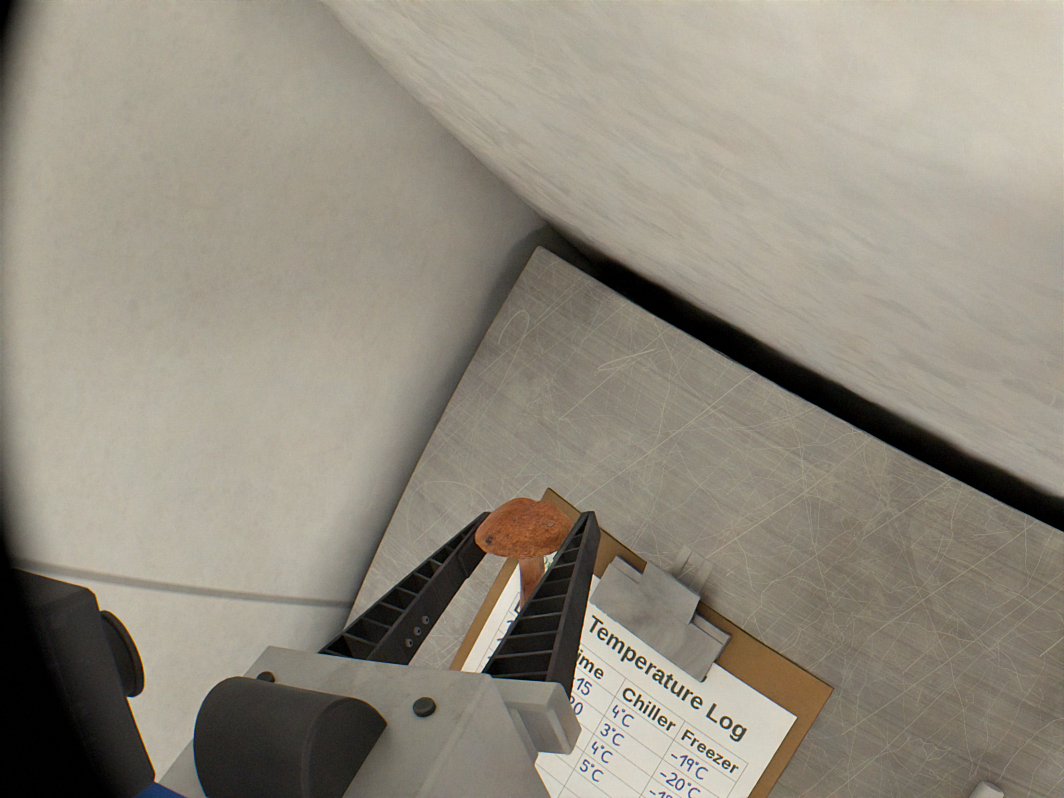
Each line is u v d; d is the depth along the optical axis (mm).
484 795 161
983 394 374
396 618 231
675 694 505
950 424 503
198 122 305
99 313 273
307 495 471
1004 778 496
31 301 227
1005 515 548
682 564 534
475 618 515
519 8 214
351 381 488
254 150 349
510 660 212
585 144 322
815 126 191
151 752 335
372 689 167
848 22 142
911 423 588
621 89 235
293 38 346
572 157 358
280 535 451
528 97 301
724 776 489
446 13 254
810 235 277
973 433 491
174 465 346
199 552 376
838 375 549
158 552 340
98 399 281
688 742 495
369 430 520
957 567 538
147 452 323
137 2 242
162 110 280
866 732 505
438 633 513
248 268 372
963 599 532
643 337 582
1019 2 116
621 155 308
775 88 182
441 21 266
